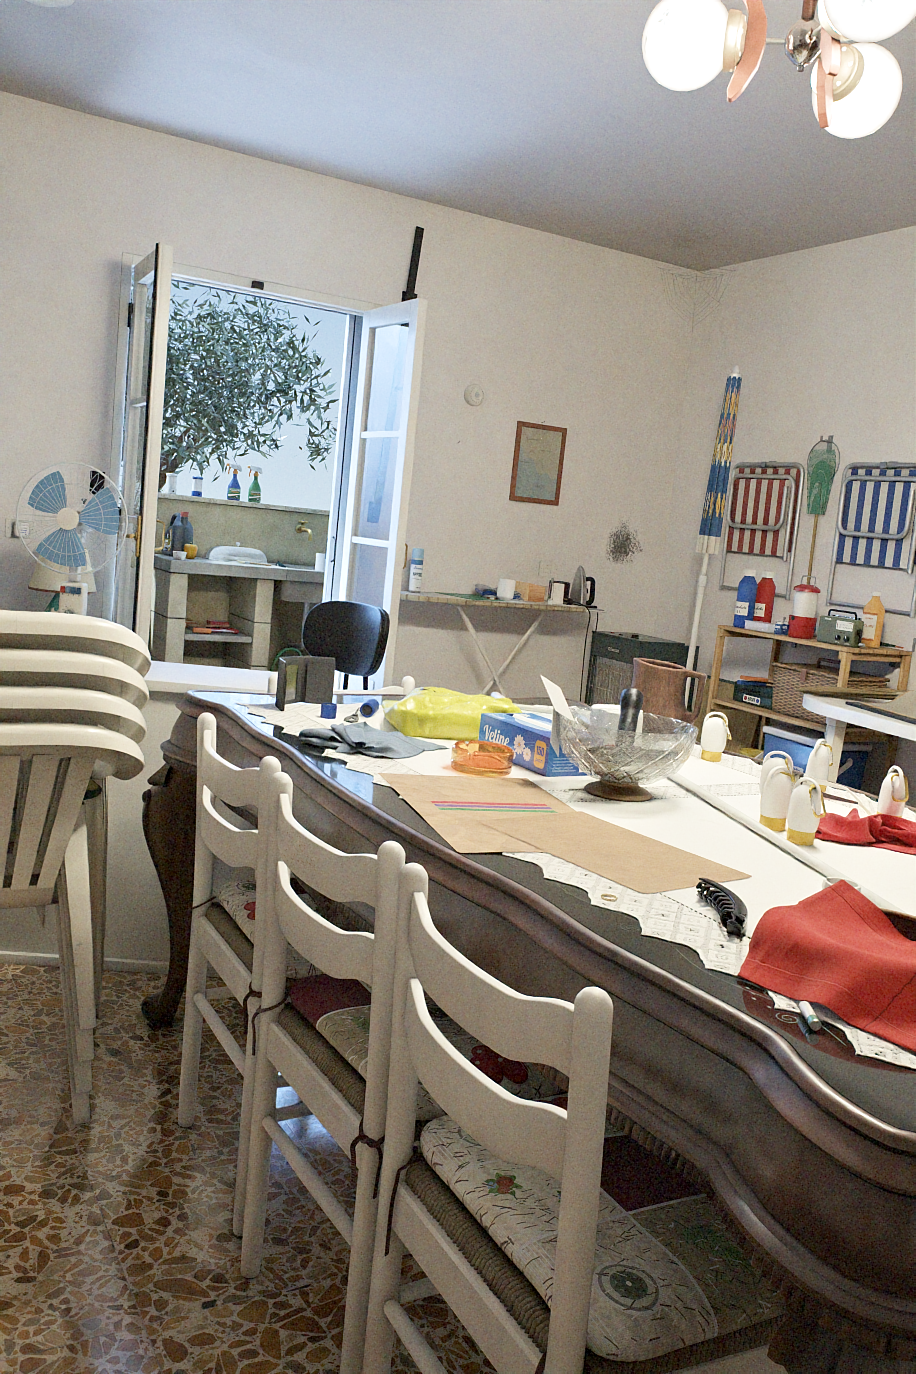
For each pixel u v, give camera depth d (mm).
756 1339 1177
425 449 5638
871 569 5191
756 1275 1194
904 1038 1045
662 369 6233
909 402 5032
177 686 2879
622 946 1224
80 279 4758
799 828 1732
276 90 4183
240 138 4776
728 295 6043
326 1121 1594
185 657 7223
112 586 5033
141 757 2157
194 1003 2226
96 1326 1711
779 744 5185
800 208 4944
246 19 3600
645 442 6261
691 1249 1211
